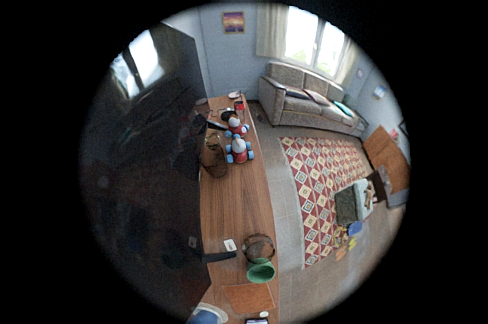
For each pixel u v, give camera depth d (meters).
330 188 0.789
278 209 0.764
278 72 0.881
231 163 0.377
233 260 0.212
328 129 1.165
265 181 0.339
